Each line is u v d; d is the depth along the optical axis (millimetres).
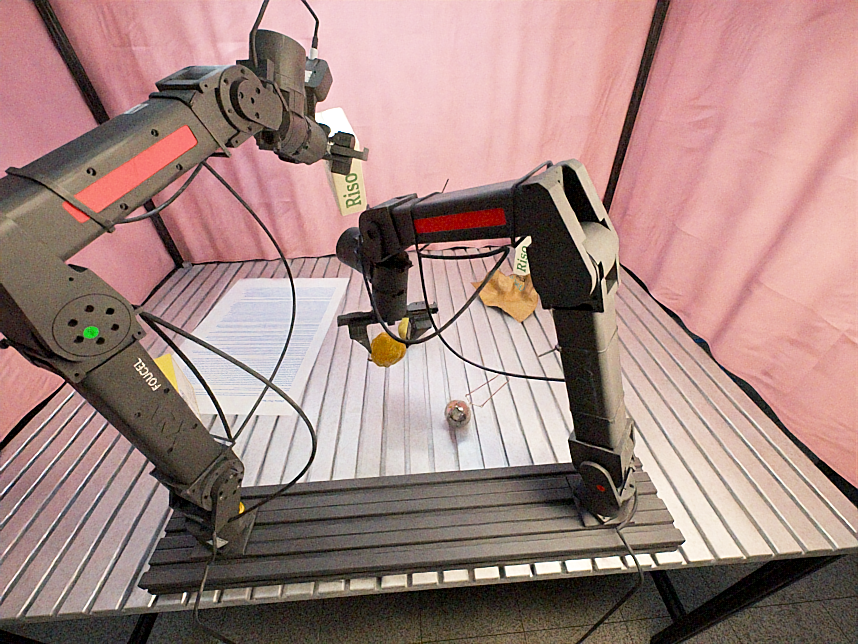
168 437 356
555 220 293
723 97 719
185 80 327
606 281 354
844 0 511
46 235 242
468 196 357
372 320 581
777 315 640
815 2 553
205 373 791
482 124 990
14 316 247
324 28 845
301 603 1108
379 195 1098
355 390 738
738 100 682
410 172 1070
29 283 228
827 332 566
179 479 390
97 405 316
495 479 545
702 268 804
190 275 1140
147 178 293
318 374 777
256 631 1059
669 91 863
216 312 974
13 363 694
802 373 608
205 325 930
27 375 717
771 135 628
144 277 1051
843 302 542
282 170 1039
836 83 533
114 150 269
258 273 1135
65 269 243
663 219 919
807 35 566
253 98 356
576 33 887
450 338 855
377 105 959
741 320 703
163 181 305
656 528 483
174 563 469
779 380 650
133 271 1005
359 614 1082
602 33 881
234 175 1036
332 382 757
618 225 1136
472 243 1216
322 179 1068
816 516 518
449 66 908
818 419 584
